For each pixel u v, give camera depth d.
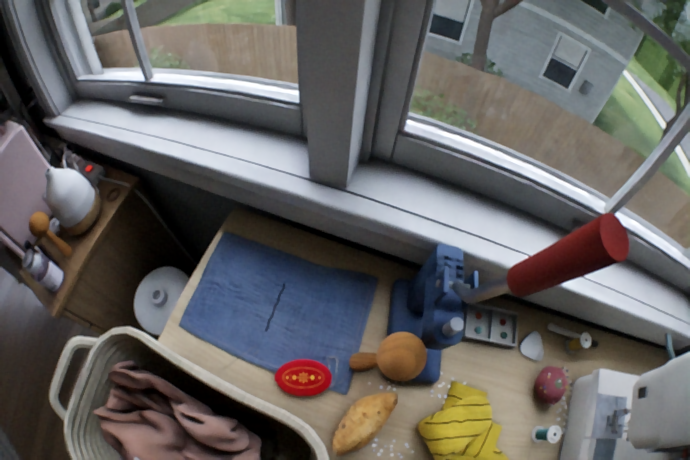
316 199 0.419
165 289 0.615
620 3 0.149
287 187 0.426
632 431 0.210
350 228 0.478
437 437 0.336
